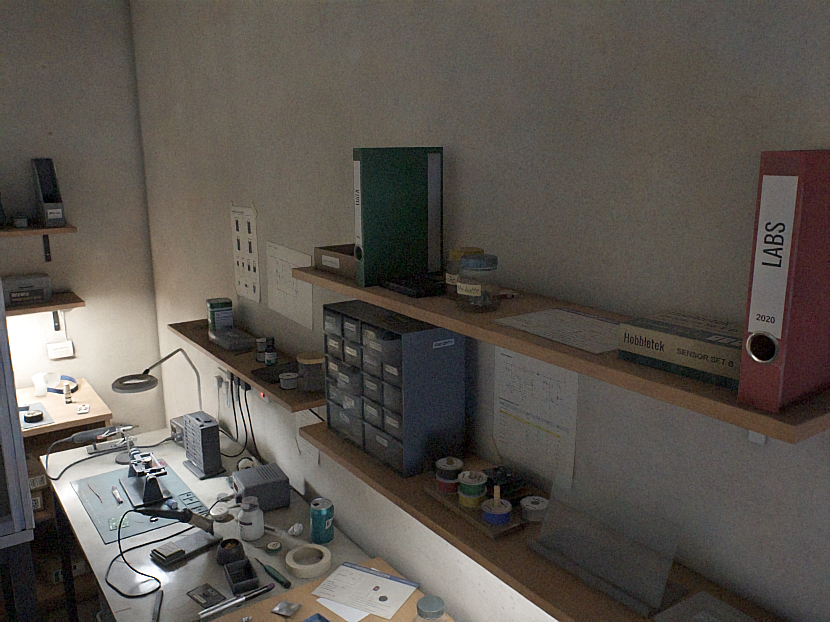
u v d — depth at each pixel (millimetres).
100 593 1870
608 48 1075
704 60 952
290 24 1886
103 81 3039
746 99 913
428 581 1695
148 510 1798
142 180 3200
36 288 2879
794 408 722
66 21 2922
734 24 913
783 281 685
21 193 2940
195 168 2637
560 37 1148
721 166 953
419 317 1168
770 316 700
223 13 2237
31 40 2865
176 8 2576
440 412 1393
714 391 772
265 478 2103
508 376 1360
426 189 1383
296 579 1773
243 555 1851
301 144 1926
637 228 1076
